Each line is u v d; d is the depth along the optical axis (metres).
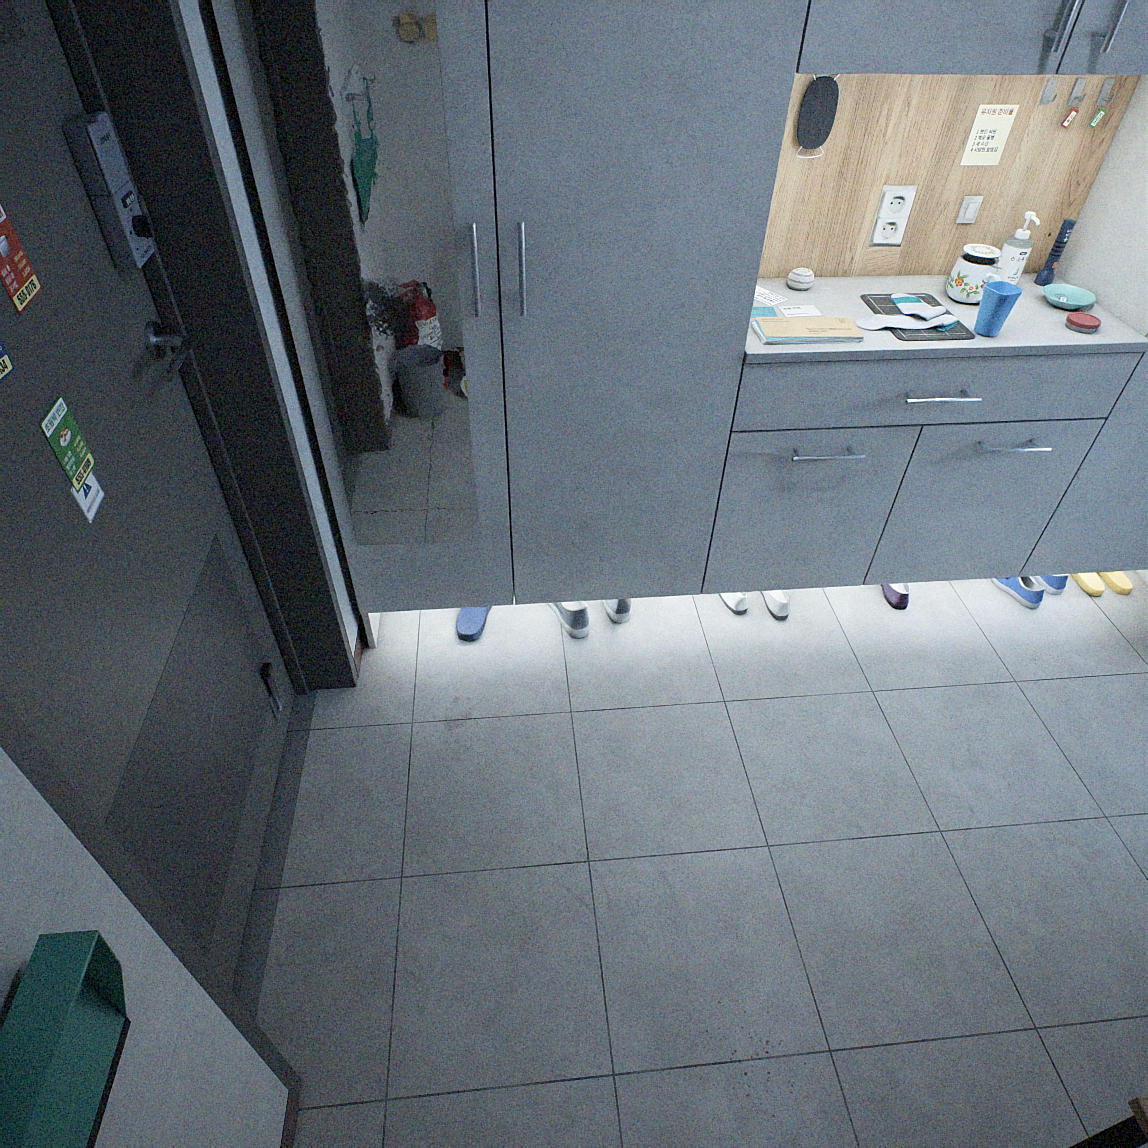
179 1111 0.883
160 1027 0.848
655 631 2.166
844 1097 1.349
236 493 1.539
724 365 1.596
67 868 0.691
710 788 1.798
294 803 1.748
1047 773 1.847
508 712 1.948
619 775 1.819
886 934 1.558
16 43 0.932
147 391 1.231
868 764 1.856
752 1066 1.381
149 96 1.090
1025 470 1.871
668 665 2.074
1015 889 1.633
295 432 1.531
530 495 1.774
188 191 1.177
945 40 1.239
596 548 1.904
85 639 1.015
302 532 1.639
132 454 1.170
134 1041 0.791
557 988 1.470
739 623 2.196
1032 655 2.128
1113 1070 1.388
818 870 1.655
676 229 1.399
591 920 1.567
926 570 2.076
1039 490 1.920
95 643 1.039
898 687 2.034
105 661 1.062
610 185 1.337
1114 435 1.825
